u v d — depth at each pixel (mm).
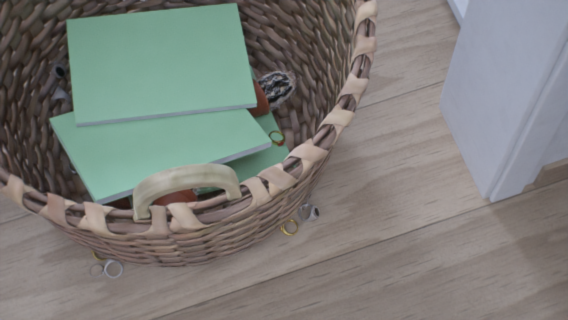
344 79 1155
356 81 999
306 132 1312
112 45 1272
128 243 1040
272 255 1264
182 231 988
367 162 1315
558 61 950
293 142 1323
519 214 1281
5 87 1225
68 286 1252
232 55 1274
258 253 1265
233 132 1206
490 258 1257
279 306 1236
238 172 1266
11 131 1227
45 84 1306
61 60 1324
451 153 1318
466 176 1304
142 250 1077
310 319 1229
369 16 1029
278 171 960
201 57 1269
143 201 908
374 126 1336
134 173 1149
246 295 1243
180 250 1083
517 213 1281
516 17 993
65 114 1232
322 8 1201
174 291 1246
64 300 1244
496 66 1089
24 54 1250
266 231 1142
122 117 1214
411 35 1393
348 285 1246
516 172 1204
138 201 913
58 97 1319
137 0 1341
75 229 1024
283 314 1232
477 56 1137
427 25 1400
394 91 1357
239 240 1117
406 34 1394
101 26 1287
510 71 1054
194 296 1243
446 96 1297
